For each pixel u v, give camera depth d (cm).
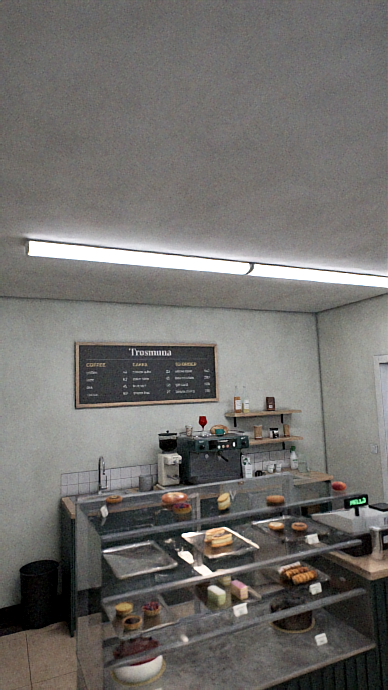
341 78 131.2
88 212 220.2
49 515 389.2
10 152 163.9
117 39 113.6
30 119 144.9
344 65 125.9
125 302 439.3
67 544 355.2
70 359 412.0
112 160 172.2
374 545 226.8
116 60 120.8
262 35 114.1
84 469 406.1
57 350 408.0
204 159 174.1
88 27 109.6
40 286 363.3
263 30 112.5
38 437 392.6
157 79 128.7
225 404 475.2
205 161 175.6
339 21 110.7
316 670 194.4
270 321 512.2
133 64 122.5
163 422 443.4
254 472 466.9
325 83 133.1
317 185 200.2
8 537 373.7
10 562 372.3
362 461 470.4
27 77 125.9
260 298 444.7
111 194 201.4
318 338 537.9
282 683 186.7
